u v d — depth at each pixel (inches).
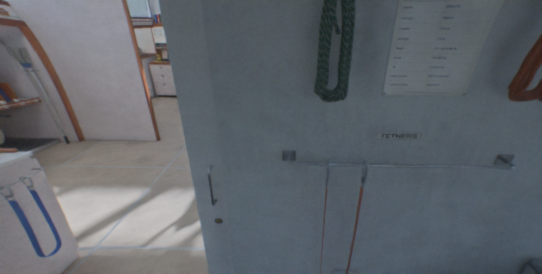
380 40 26.10
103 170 114.49
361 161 32.37
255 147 31.96
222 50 27.00
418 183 33.53
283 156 32.19
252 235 38.53
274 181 34.15
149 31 219.30
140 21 189.46
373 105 29.10
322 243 35.71
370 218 36.38
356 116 29.74
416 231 37.17
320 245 39.00
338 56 26.89
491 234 36.85
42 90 126.10
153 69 209.40
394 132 30.35
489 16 24.89
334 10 22.67
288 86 28.42
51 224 63.43
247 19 25.63
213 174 36.99
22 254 62.20
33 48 120.51
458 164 32.11
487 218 35.67
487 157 31.55
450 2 24.42
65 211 90.80
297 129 30.69
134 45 120.19
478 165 32.08
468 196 34.19
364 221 36.65
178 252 74.45
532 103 28.51
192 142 34.79
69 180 107.63
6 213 58.18
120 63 124.11
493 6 24.57
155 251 74.77
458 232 36.98
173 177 109.50
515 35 25.66
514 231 36.37
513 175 32.54
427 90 28.09
